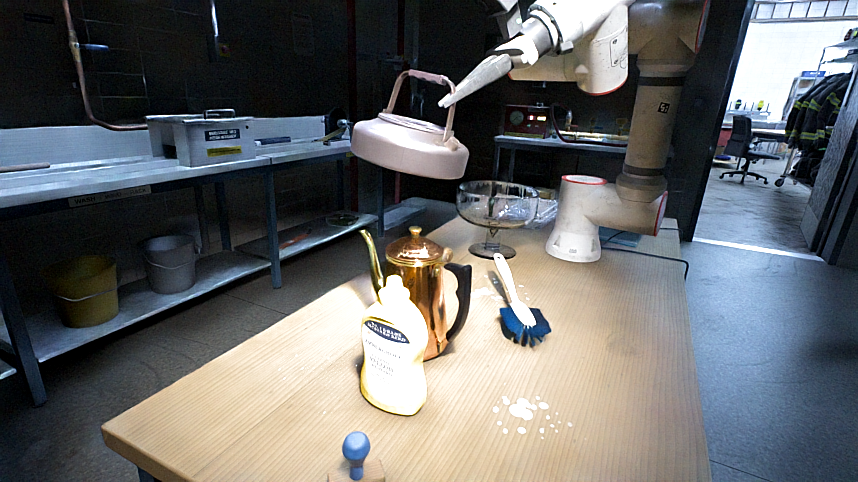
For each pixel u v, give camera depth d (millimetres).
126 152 2228
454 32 4408
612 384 678
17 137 1847
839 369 2156
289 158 2557
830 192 3657
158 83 2326
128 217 2313
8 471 1413
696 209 3863
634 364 732
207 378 650
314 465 510
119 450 550
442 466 517
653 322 871
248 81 2820
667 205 3968
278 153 2574
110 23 2087
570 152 3646
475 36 4325
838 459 1612
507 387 659
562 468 522
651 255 1229
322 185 3649
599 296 973
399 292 555
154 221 2439
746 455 1604
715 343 2326
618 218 1088
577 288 1008
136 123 2265
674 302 962
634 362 737
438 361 714
